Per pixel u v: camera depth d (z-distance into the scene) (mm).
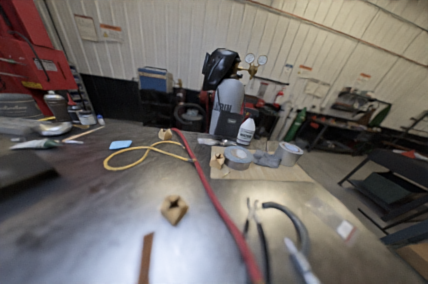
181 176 381
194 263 194
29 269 153
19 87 779
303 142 2752
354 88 2351
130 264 178
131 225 229
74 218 219
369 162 2761
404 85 2634
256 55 2110
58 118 535
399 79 2537
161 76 1811
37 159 285
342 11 1827
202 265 193
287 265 210
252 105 2198
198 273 183
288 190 401
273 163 531
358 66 2330
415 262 700
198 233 238
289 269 205
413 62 2353
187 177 382
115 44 1853
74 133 490
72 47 1816
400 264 235
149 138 569
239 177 424
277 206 323
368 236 285
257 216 288
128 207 260
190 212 277
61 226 204
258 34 1940
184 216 266
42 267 157
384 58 2273
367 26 1957
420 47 2182
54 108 510
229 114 733
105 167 353
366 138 2627
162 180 351
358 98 2739
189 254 204
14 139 375
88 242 192
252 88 2368
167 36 1861
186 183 358
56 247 178
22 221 198
